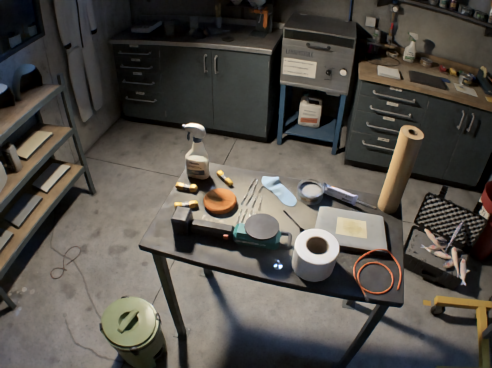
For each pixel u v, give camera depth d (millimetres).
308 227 1381
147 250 1301
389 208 1415
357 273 1209
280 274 1214
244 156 3104
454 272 1986
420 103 2412
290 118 3364
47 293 1986
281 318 1951
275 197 1509
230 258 1266
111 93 3355
